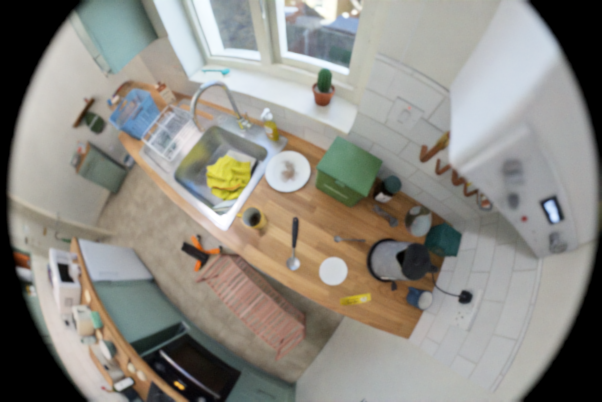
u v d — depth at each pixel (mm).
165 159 797
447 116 327
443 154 433
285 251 657
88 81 644
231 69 745
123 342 432
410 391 292
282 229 683
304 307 1367
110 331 429
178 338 872
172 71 749
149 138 847
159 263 1442
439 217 694
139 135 812
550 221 78
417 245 447
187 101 934
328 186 642
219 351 1055
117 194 1690
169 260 1460
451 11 116
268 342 978
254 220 686
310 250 659
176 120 889
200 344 978
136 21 277
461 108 190
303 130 758
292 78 678
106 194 1642
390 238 648
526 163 87
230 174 882
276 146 798
